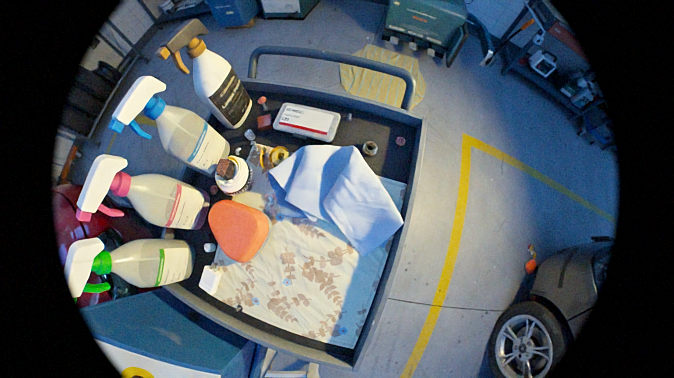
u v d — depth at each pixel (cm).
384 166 40.4
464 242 116.4
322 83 144.4
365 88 142.3
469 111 139.7
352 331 33.0
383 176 40.0
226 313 33.6
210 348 27.4
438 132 134.5
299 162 39.2
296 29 163.6
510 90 148.5
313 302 34.5
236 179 33.5
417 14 111.3
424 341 101.4
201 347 26.4
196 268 35.7
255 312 33.8
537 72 128.0
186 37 19.6
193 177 40.4
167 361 18.9
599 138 116.7
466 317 103.7
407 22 122.1
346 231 36.7
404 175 40.0
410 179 38.2
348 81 143.9
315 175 37.8
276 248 36.9
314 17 169.0
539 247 112.0
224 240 31.6
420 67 149.8
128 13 132.3
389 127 42.5
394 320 106.2
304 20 167.8
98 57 124.4
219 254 36.5
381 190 36.8
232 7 132.6
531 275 107.1
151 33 182.8
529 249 110.8
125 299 25.2
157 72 161.4
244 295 34.6
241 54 156.9
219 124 43.4
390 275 32.4
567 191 122.6
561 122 142.3
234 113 38.3
